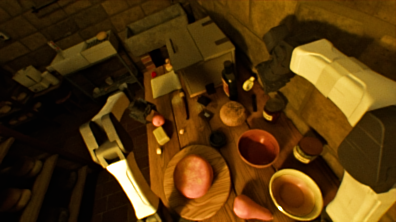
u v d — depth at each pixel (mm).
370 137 195
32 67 2025
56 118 2723
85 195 1688
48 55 2082
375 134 188
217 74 824
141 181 464
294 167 561
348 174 269
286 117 678
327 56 273
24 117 2334
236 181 588
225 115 700
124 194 1570
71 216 1342
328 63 265
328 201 483
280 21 501
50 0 1688
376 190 222
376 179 204
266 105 619
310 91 493
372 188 228
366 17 285
